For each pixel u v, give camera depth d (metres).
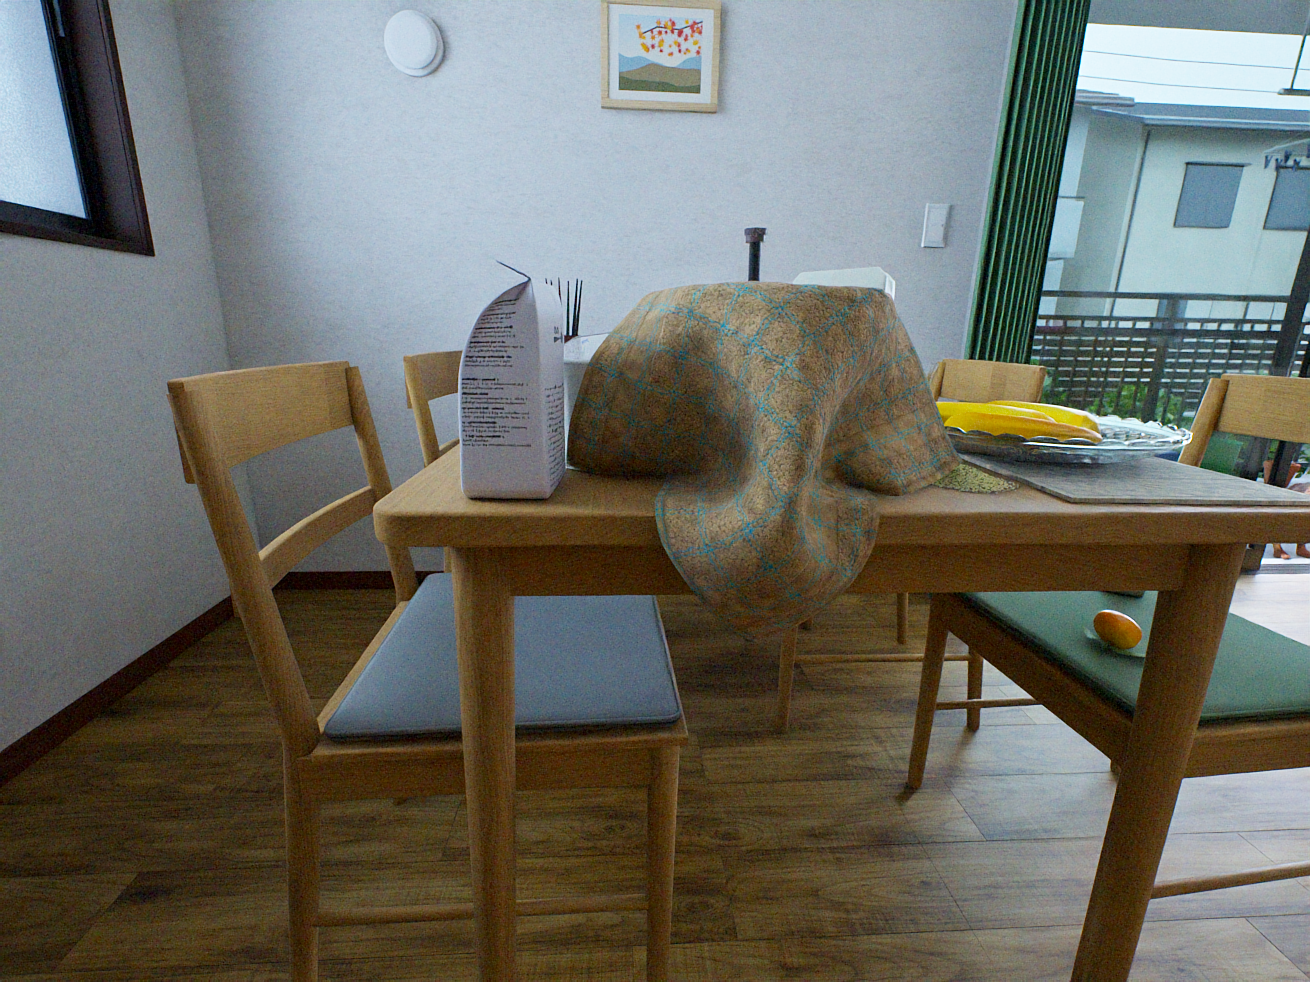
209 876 0.928
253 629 0.575
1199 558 0.541
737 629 0.469
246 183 1.640
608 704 0.650
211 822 1.029
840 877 0.948
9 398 1.117
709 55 1.617
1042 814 1.081
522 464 0.449
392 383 1.801
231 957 0.810
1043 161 1.593
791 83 1.660
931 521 0.458
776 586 0.419
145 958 0.807
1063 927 0.874
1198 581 0.544
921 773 1.129
